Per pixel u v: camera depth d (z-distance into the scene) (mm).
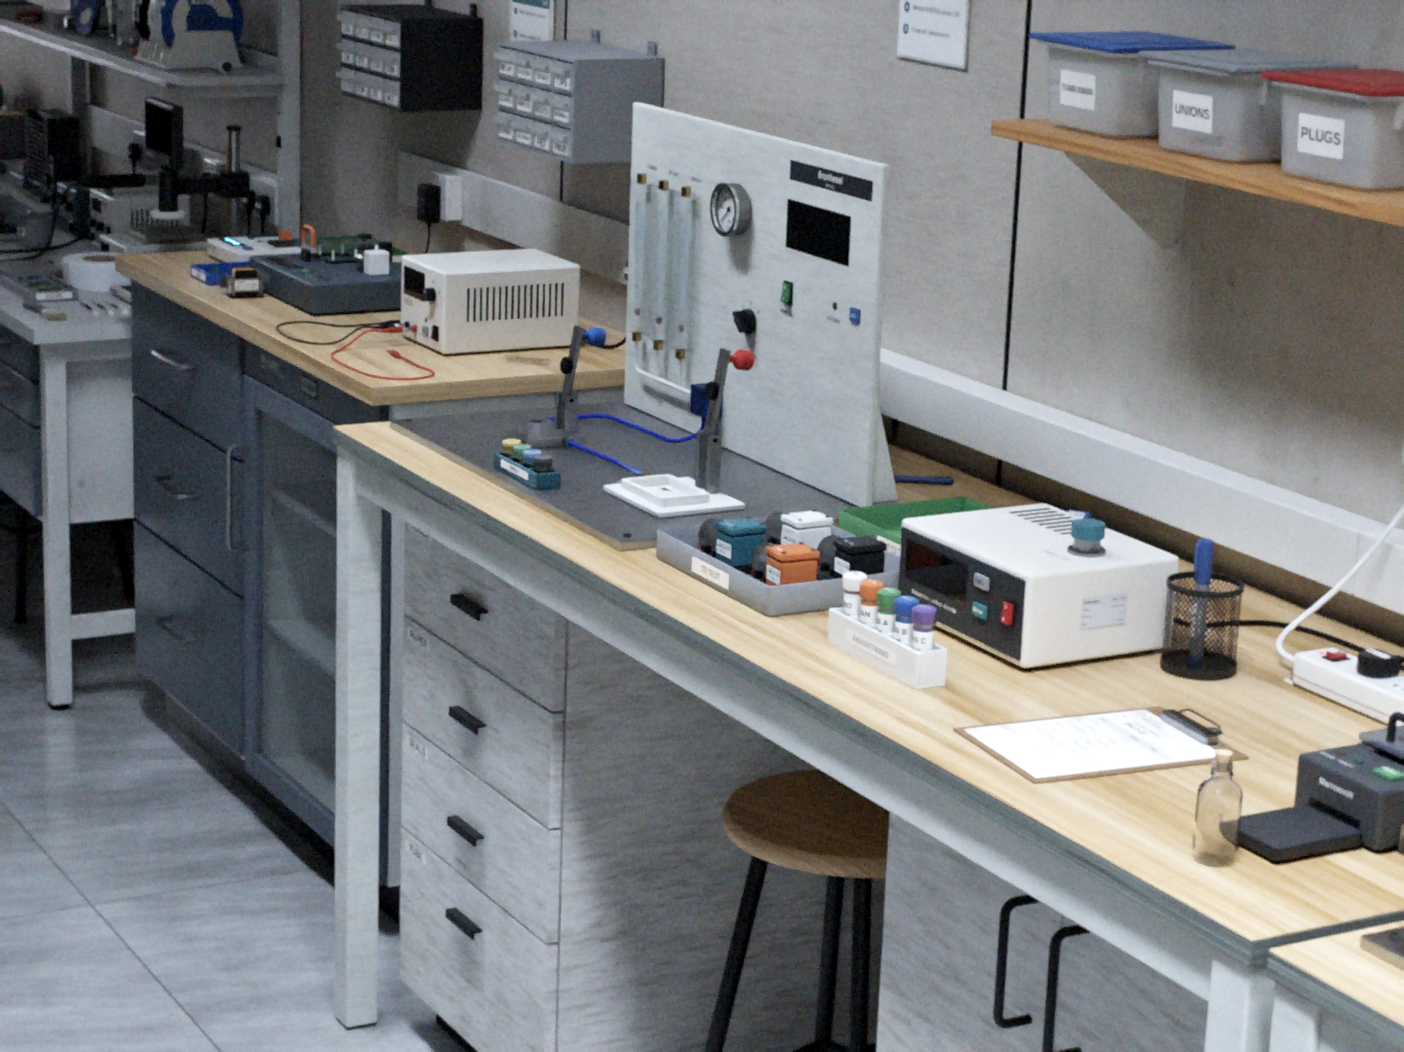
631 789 3780
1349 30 3215
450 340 4549
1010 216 3814
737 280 3888
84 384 5508
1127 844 2582
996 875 2874
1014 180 3799
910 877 3015
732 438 3940
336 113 5816
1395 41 3153
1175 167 3157
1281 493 3354
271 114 6133
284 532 4968
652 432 4004
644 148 4085
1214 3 3413
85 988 4357
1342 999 2288
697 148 3951
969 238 3902
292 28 5915
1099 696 2995
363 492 4015
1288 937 2400
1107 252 3638
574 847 3758
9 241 6275
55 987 4357
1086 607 3073
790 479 3806
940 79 3927
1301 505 3302
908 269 4039
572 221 4898
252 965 4462
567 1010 3814
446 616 3961
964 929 2934
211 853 4906
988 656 3116
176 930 4583
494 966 3928
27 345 5473
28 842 4924
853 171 3609
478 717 3898
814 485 3762
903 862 3024
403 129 5530
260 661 4952
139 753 5378
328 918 4652
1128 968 2695
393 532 4407
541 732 3728
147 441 5340
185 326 5094
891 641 3024
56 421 5452
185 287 5052
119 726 5521
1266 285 3378
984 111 3844
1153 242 3555
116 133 7000
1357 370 3255
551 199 4966
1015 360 3834
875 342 3606
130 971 4423
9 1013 4262
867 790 2913
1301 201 2982
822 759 2986
